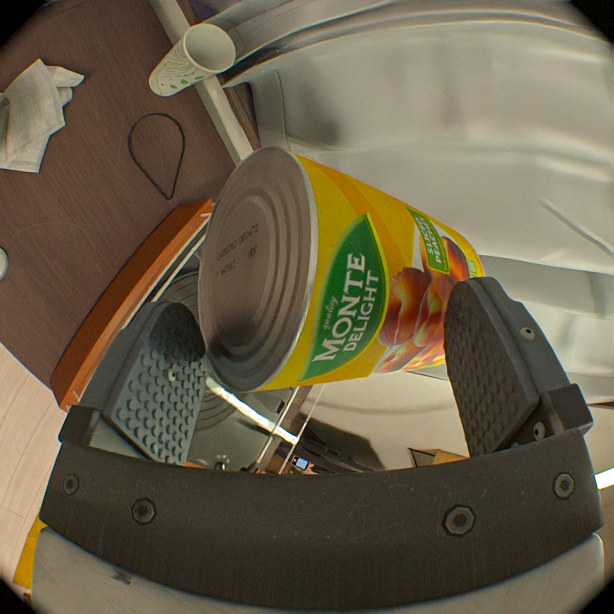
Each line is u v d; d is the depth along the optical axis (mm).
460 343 85
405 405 957
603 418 479
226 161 435
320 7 221
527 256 335
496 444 58
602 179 235
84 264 290
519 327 59
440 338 107
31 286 236
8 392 703
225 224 106
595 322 374
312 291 65
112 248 318
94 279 304
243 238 91
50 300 259
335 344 76
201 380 104
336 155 448
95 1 150
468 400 77
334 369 85
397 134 334
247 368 85
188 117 360
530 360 52
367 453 1741
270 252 77
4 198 185
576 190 270
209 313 112
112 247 317
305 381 87
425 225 99
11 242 205
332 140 380
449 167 373
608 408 437
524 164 308
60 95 191
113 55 230
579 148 203
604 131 167
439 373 673
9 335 215
